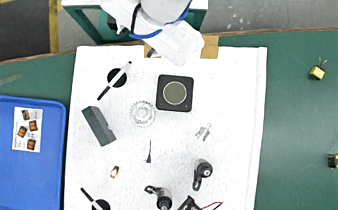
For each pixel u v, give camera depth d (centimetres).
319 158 84.8
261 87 80.5
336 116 85.2
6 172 83.7
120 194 80.7
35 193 83.6
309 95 85.3
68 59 85.1
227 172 81.2
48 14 160.5
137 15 54.1
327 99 85.3
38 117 84.1
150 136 81.5
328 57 85.7
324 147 84.9
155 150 81.2
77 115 81.1
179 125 81.4
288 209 84.3
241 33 85.7
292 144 84.9
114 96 81.6
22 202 83.5
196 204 79.8
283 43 85.7
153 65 81.9
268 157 84.7
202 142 81.3
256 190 84.4
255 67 82.1
